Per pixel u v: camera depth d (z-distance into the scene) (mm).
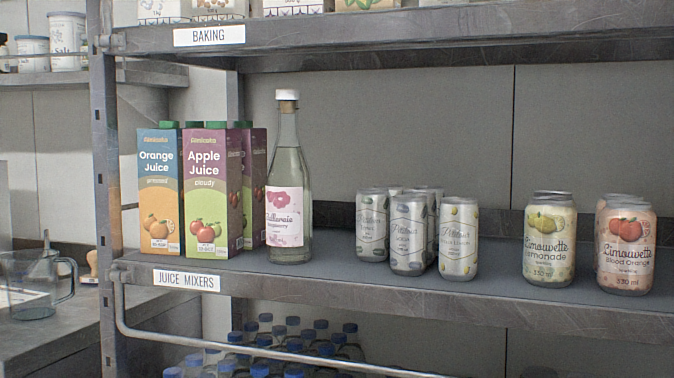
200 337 1476
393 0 853
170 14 980
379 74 1266
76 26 1338
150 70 1455
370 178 1296
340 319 1355
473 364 1258
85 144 1558
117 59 1496
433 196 934
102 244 996
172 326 1370
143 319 1276
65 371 1084
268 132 1370
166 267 958
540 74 1155
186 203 986
